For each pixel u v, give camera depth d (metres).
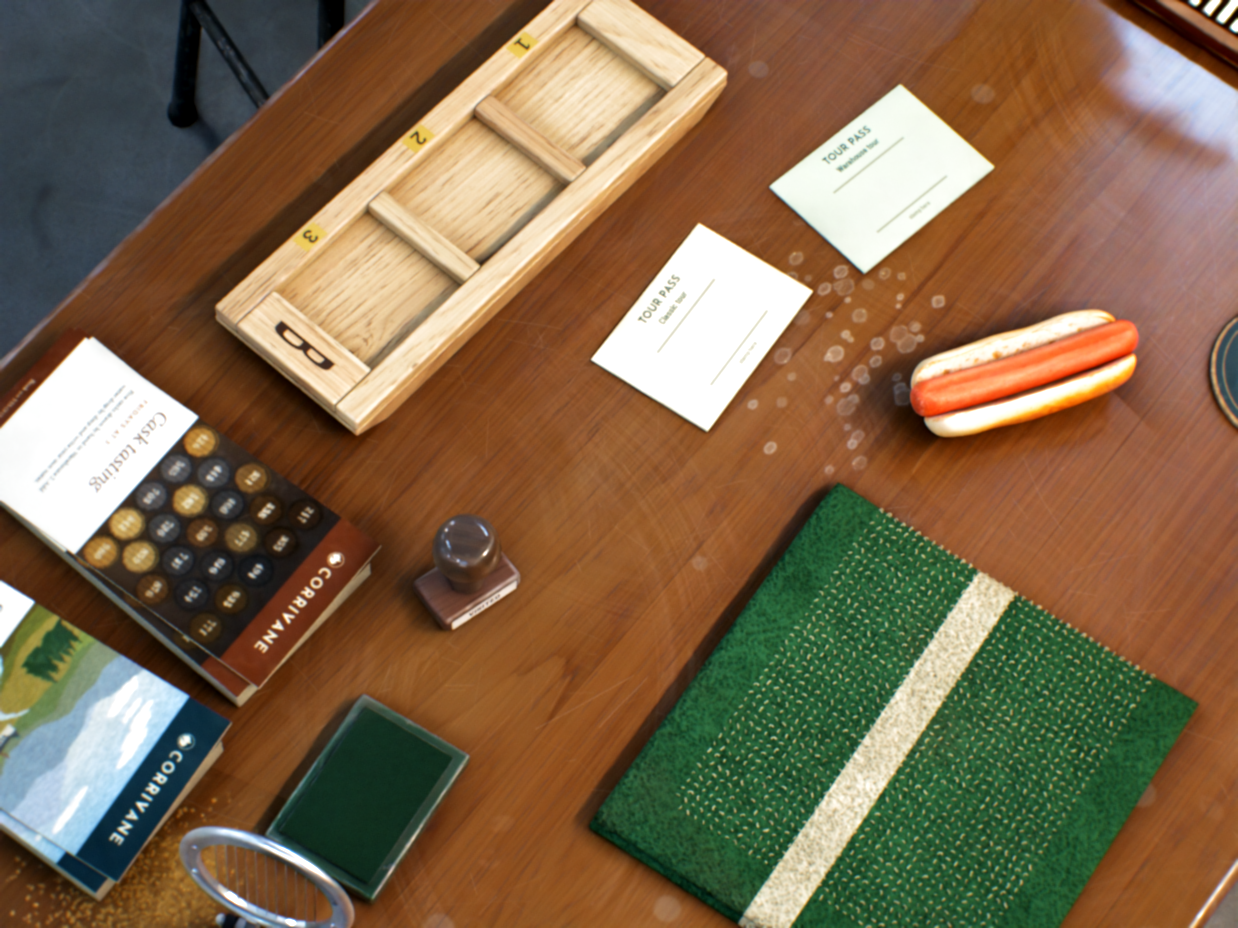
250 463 1.451
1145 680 1.428
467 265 1.500
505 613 1.437
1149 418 1.507
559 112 1.559
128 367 1.476
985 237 1.554
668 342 1.512
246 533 1.433
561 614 1.439
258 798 1.385
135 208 2.644
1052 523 1.475
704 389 1.500
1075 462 1.492
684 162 1.567
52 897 1.356
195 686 1.411
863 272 1.538
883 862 1.376
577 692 1.419
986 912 1.366
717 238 1.543
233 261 1.525
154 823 1.360
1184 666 1.441
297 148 1.560
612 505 1.468
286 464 1.470
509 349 1.508
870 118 1.584
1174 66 1.614
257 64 2.725
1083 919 1.376
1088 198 1.569
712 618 1.441
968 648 1.430
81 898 1.357
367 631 1.429
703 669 1.416
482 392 1.495
